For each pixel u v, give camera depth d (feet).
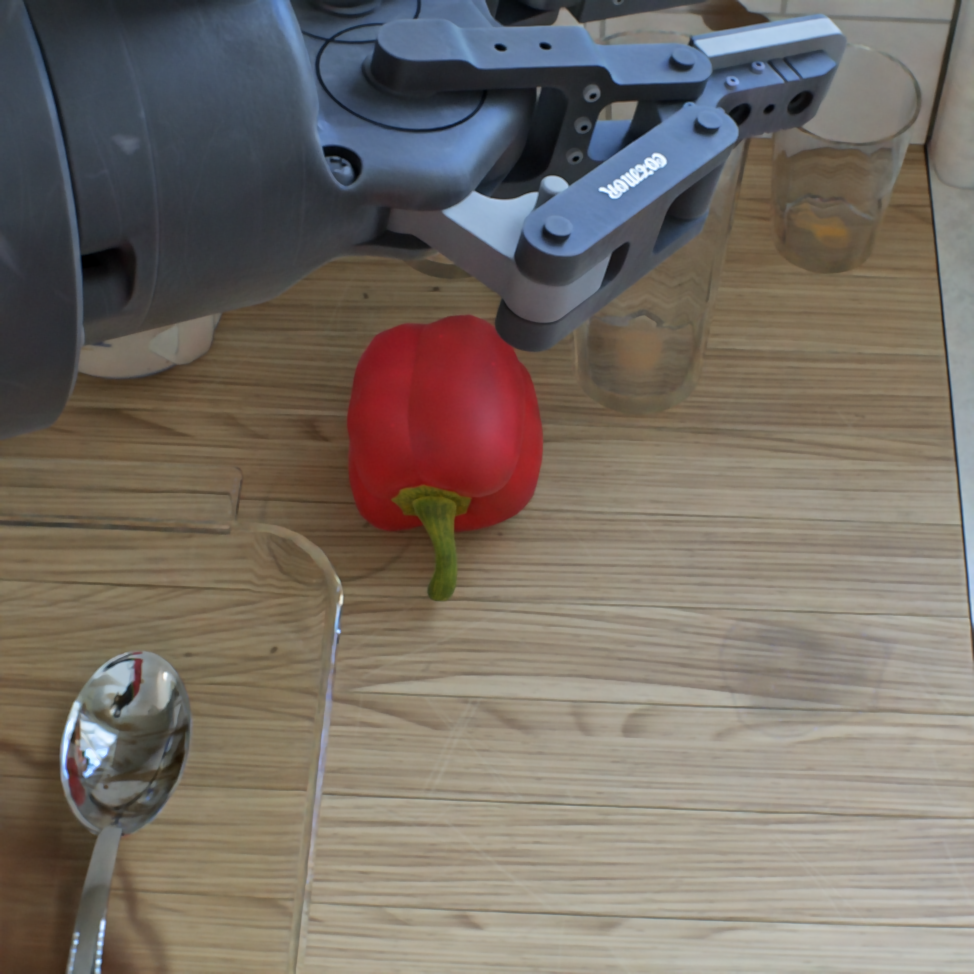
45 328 1.020
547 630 2.467
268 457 2.621
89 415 2.663
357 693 2.421
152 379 2.697
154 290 1.104
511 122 1.199
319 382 2.690
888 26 2.736
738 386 2.678
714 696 2.412
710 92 1.269
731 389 2.676
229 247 1.108
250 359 2.714
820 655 2.442
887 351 2.710
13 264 0.989
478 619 2.477
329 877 2.283
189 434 2.643
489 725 2.393
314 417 2.657
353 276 2.796
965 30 2.650
